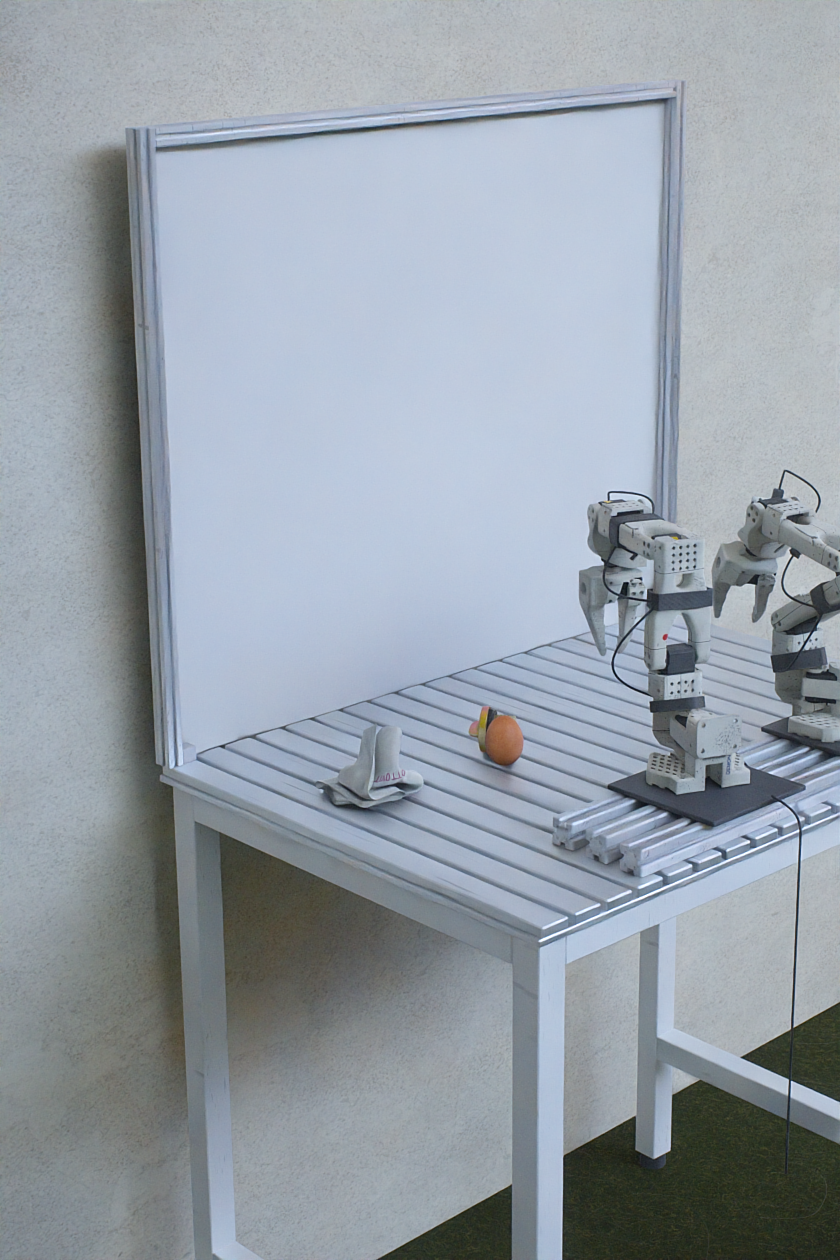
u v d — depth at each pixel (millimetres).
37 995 2586
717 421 3247
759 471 3343
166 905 2696
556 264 2839
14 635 2458
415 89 2702
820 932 3726
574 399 2915
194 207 2447
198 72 2473
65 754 2541
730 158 3144
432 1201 3164
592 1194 3261
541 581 2947
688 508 3242
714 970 3533
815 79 3240
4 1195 2614
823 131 3279
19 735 2491
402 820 2427
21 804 2513
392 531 2749
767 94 3171
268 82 2544
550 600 2967
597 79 2921
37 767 2517
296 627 2677
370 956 2968
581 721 2713
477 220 2732
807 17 3198
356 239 2610
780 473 3381
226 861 2750
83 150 2389
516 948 2205
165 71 2441
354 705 2765
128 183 2388
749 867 2383
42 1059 2611
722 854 2340
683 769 2412
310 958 2889
